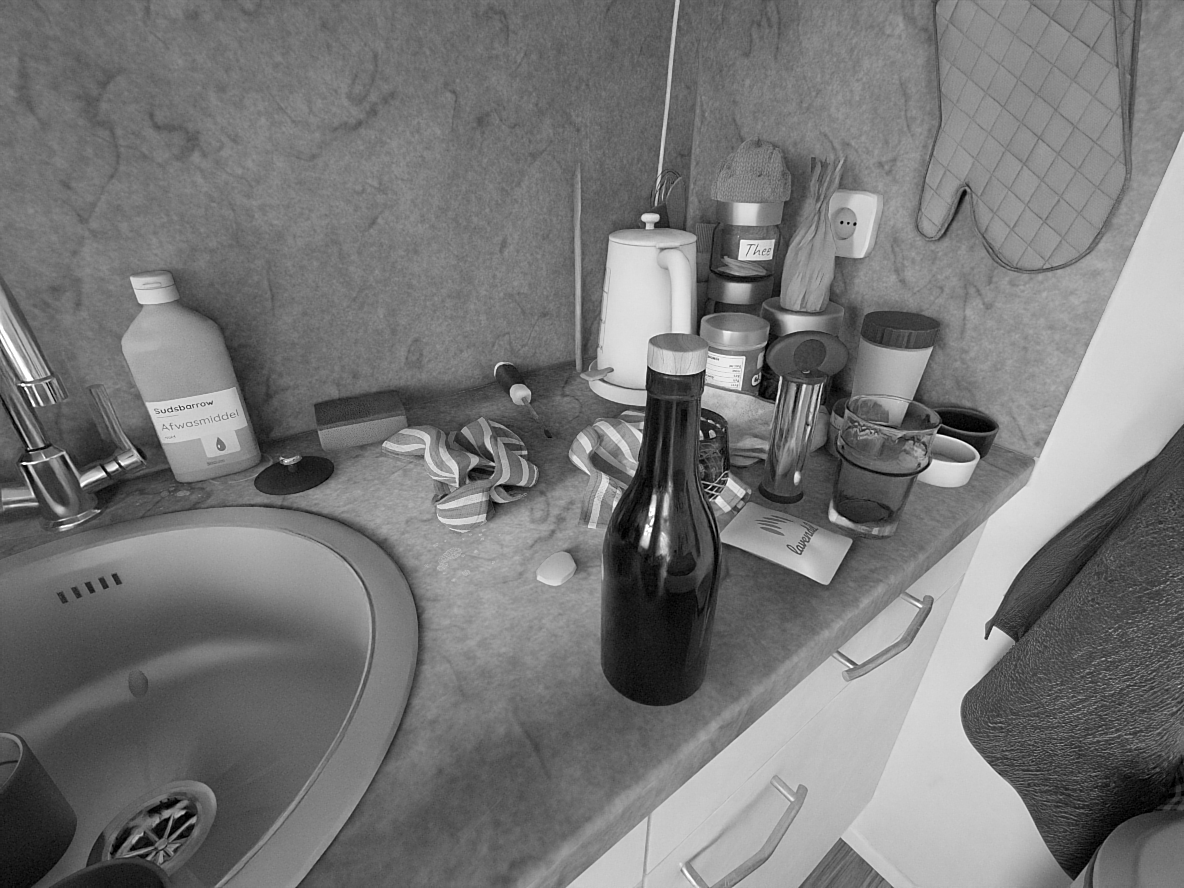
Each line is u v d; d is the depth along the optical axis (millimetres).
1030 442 670
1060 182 558
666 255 677
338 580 520
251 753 511
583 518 556
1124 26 506
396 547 520
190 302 595
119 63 498
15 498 517
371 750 345
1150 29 504
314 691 566
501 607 455
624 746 352
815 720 590
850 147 734
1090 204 546
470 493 520
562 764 342
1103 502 616
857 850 1098
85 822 459
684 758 351
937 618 775
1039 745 646
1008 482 625
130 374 587
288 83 575
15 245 502
